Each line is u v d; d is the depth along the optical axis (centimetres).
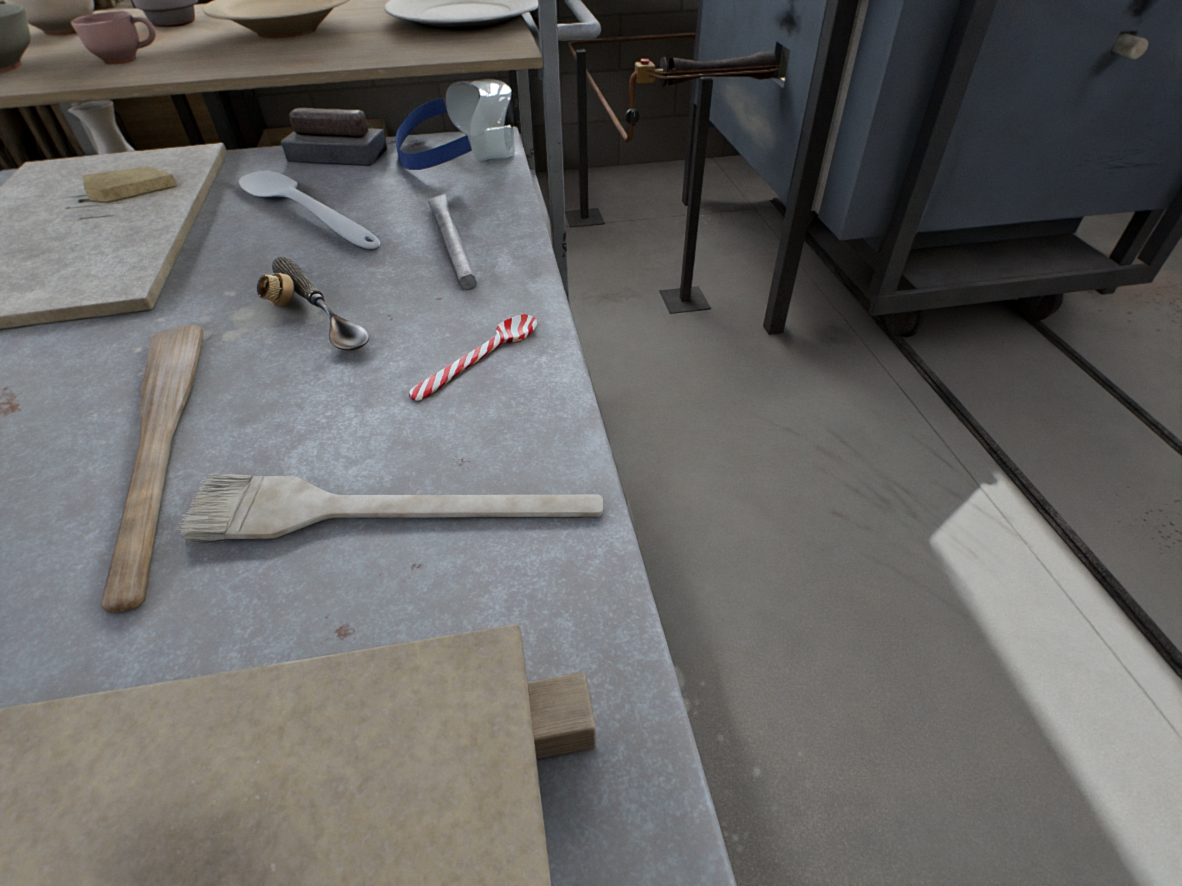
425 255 68.3
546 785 31.4
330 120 83.7
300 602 38.7
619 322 209.3
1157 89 151.8
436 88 263.8
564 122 282.2
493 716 29.8
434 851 26.0
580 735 31.0
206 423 50.1
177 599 38.9
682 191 278.9
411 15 114.2
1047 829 105.1
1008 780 110.5
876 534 148.1
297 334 58.4
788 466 163.5
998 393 182.7
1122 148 161.2
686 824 30.1
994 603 135.1
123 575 39.0
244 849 26.0
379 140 86.9
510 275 65.3
